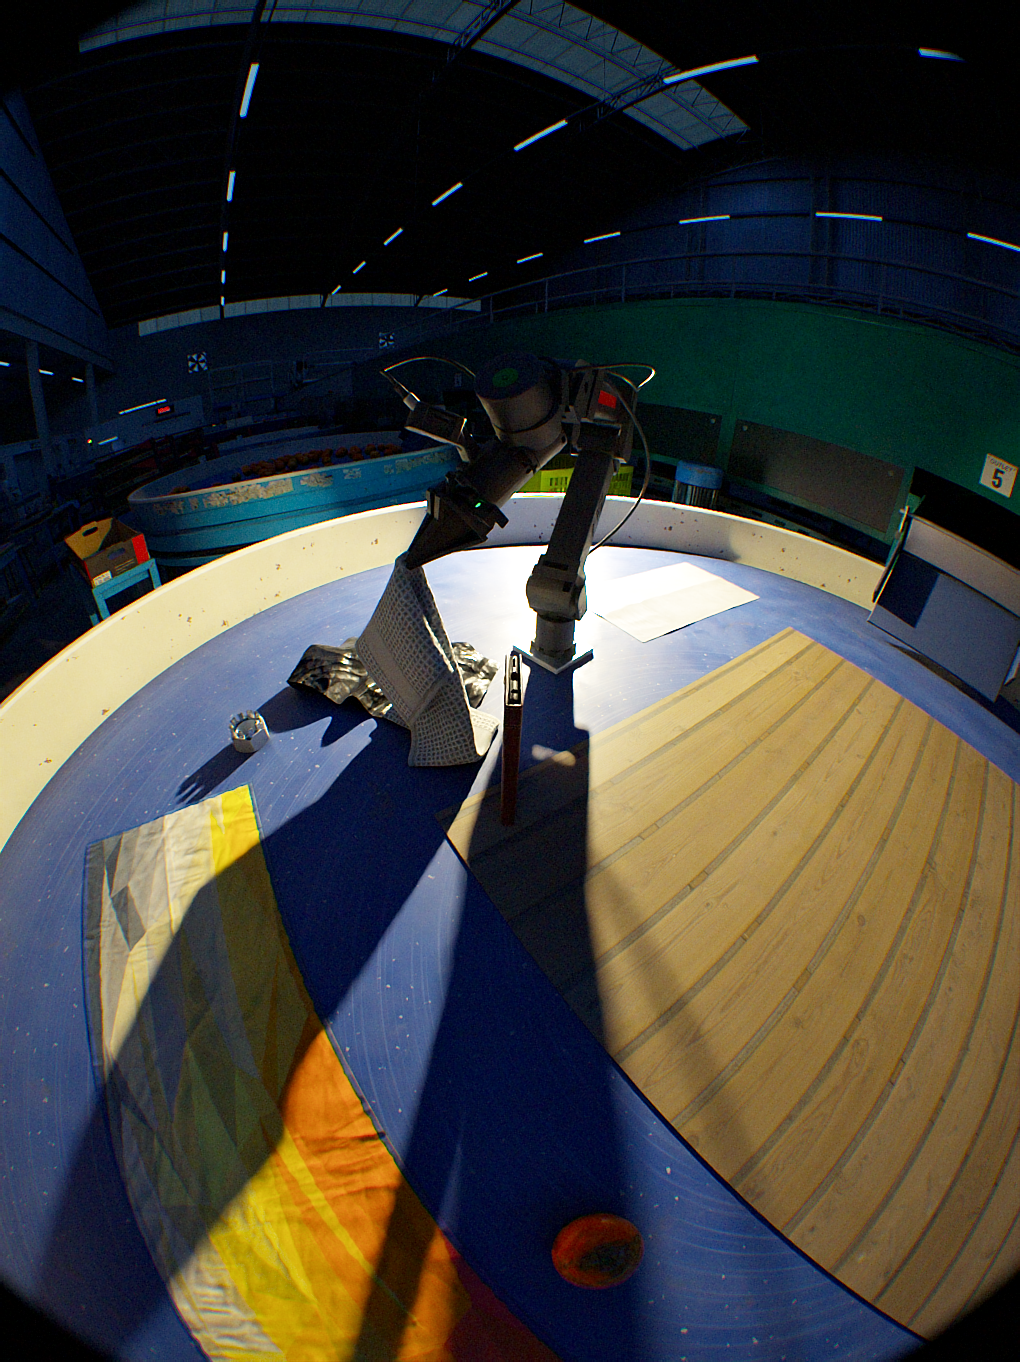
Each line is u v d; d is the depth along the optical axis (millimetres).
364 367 3831
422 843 404
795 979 278
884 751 501
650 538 1128
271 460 2530
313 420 6486
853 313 719
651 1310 80
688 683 625
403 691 467
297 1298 76
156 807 404
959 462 671
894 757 490
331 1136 190
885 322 656
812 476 1094
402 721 523
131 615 560
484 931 335
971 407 570
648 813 435
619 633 736
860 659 712
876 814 413
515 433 346
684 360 1283
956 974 233
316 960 302
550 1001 287
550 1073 241
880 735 529
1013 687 602
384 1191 162
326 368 16718
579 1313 86
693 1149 183
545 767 486
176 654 643
